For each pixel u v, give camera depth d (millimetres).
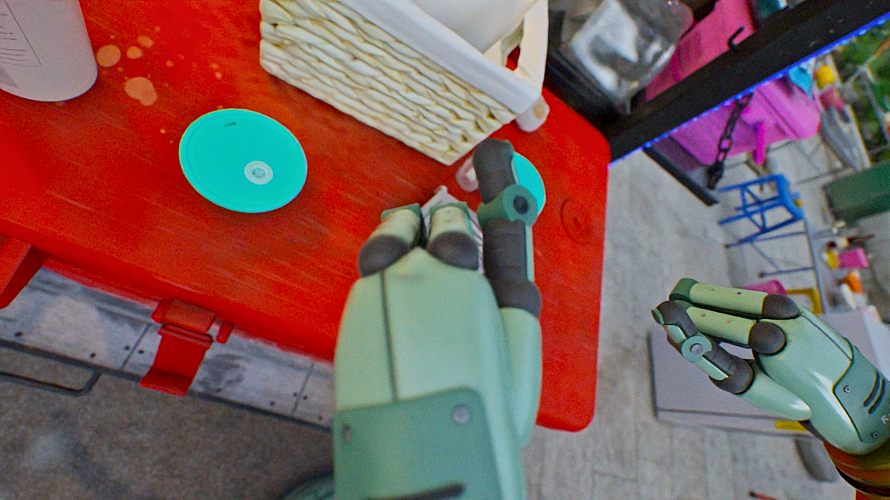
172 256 268
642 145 720
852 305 2306
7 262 241
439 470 71
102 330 651
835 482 2567
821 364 166
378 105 355
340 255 333
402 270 85
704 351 178
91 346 638
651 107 663
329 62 319
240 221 298
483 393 77
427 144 390
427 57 291
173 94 299
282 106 345
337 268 328
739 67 553
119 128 273
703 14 802
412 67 310
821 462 2523
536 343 95
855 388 167
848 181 4928
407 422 73
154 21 308
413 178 400
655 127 678
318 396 799
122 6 298
